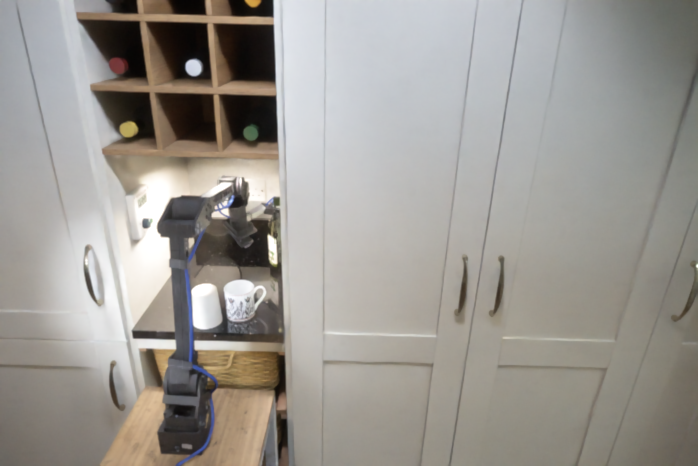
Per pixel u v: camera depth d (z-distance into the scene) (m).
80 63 1.029
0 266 1.218
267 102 1.320
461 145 1.074
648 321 1.259
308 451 1.461
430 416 1.400
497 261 1.191
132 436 1.139
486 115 1.046
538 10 0.961
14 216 1.162
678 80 1.020
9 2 0.971
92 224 1.161
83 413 1.417
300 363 1.325
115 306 1.255
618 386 1.348
